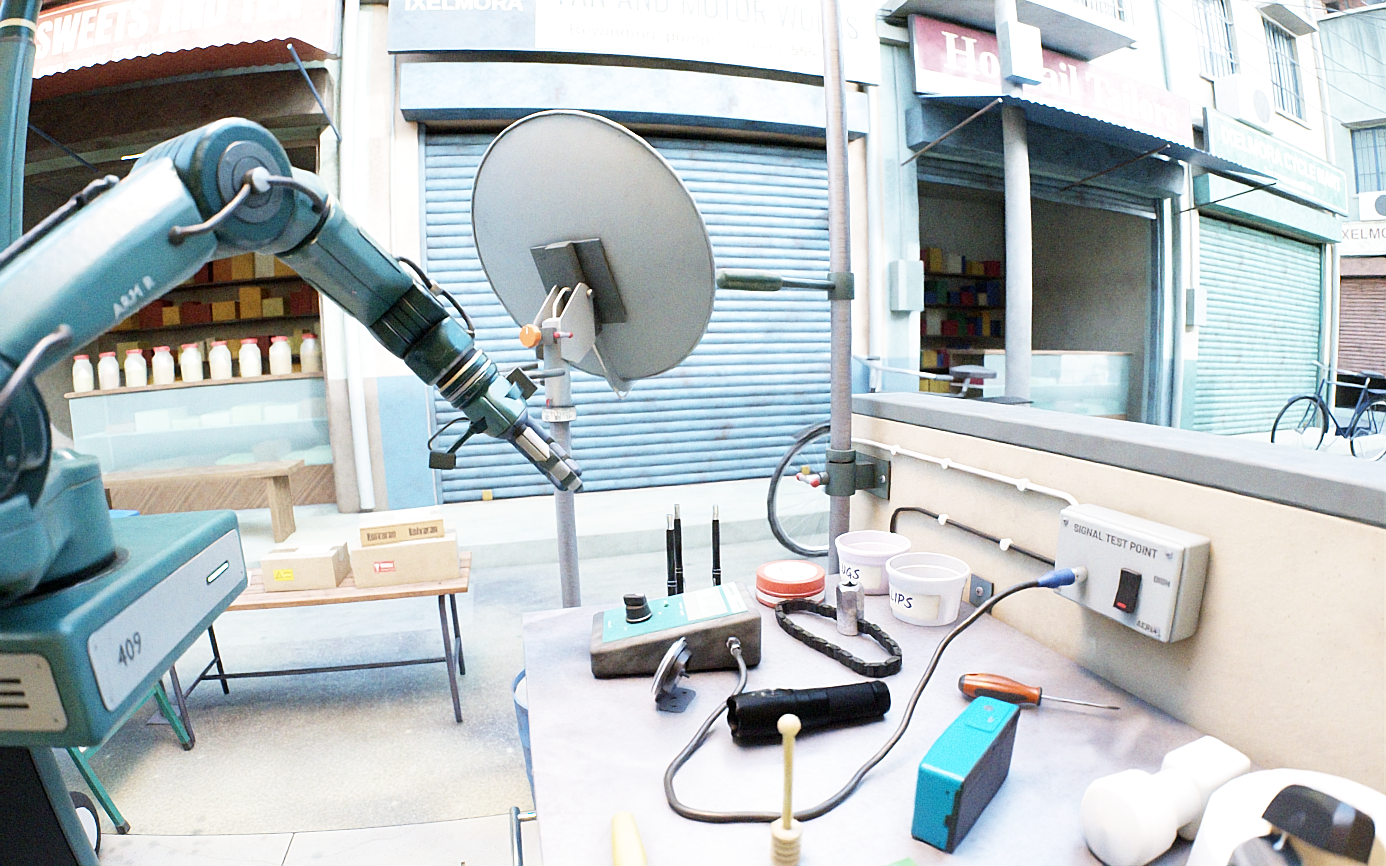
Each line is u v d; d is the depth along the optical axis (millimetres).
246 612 2590
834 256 912
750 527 3601
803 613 769
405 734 1756
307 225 417
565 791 450
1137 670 530
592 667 618
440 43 3290
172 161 314
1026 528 677
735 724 524
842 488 957
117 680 302
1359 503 334
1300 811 188
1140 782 331
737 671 633
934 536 848
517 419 603
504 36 3380
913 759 473
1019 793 418
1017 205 3878
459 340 584
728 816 413
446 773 1584
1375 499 322
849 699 522
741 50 3766
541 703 575
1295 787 199
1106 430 587
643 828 410
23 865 333
